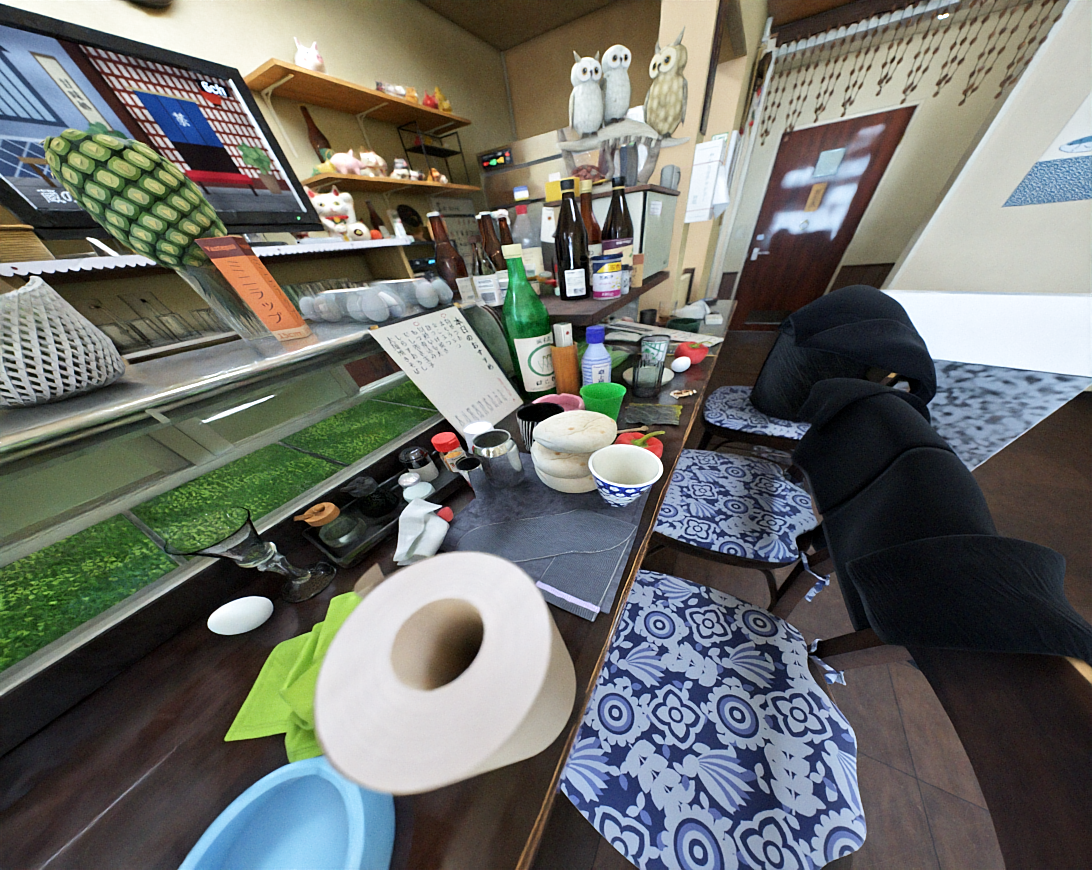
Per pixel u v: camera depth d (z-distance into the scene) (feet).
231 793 0.785
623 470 1.463
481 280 2.406
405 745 0.406
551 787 0.738
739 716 1.399
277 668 1.015
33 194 2.581
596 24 6.157
